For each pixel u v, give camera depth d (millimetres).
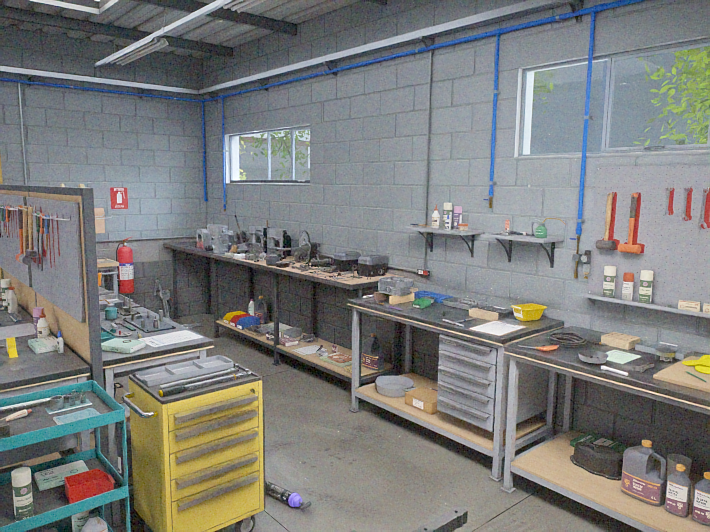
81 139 6450
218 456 2628
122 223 6853
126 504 2393
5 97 5926
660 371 2700
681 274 3108
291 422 4200
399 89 4656
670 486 2737
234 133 6805
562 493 3006
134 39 5932
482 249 4146
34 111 6113
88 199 2591
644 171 3213
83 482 2403
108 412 2380
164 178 7128
